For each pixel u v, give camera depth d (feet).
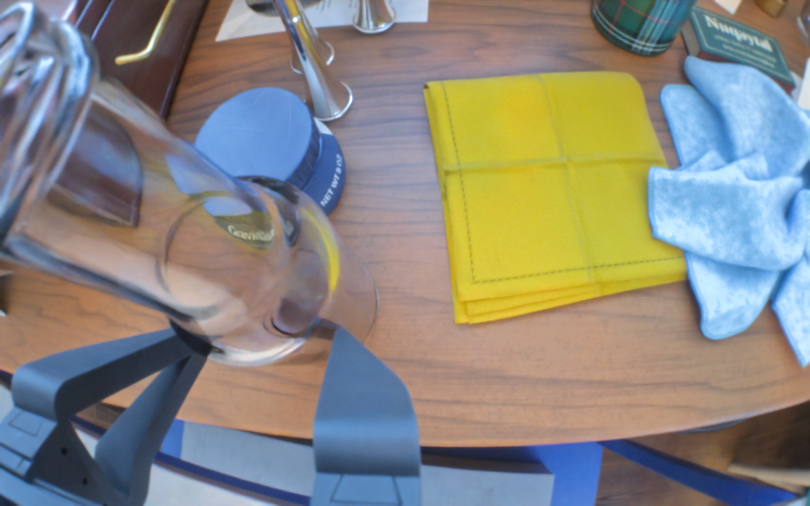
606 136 0.716
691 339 0.620
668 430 0.588
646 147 0.691
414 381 0.666
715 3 0.817
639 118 0.708
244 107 0.641
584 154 0.715
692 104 0.728
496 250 0.681
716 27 0.715
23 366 0.234
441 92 0.741
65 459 0.219
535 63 0.802
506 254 0.678
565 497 2.532
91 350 0.301
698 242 0.603
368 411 0.237
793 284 0.560
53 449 0.208
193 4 0.910
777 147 0.633
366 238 0.740
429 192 0.749
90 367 0.265
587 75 0.742
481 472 2.374
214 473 1.057
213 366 0.711
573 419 0.617
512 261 0.674
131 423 0.335
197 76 0.910
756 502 0.819
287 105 0.630
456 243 0.693
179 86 0.910
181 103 0.892
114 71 0.662
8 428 0.198
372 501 0.198
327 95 0.758
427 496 2.371
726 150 0.675
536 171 0.716
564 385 0.634
